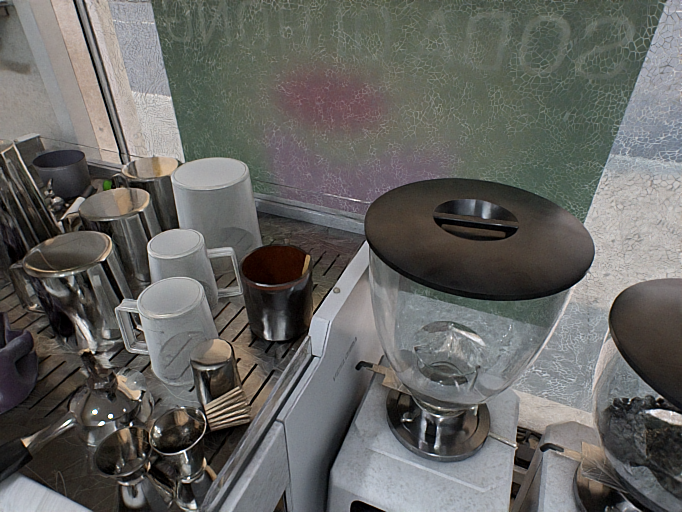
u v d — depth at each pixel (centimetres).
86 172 83.5
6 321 51.6
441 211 45.3
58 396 46.6
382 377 65.9
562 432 63.6
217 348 44.2
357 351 62.0
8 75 93.8
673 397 35.8
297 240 71.1
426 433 56.9
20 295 52.8
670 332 40.9
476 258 37.9
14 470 37.3
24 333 50.9
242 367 49.8
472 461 55.3
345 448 56.9
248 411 42.8
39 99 94.0
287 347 52.2
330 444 59.7
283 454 43.6
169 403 45.9
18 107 97.9
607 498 54.1
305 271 50.6
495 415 60.7
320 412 52.0
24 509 35.9
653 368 37.8
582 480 56.3
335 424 59.8
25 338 50.3
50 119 96.0
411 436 56.2
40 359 50.7
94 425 40.3
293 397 44.3
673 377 37.0
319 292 60.5
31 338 50.7
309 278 50.6
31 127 99.8
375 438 57.8
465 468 54.6
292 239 71.3
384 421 59.8
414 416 57.8
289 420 43.0
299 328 52.8
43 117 96.5
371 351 70.5
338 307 50.3
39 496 36.6
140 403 42.6
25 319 56.1
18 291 52.4
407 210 44.7
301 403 45.1
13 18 85.1
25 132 101.5
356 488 53.3
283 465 44.3
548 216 44.0
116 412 40.9
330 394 54.2
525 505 65.2
